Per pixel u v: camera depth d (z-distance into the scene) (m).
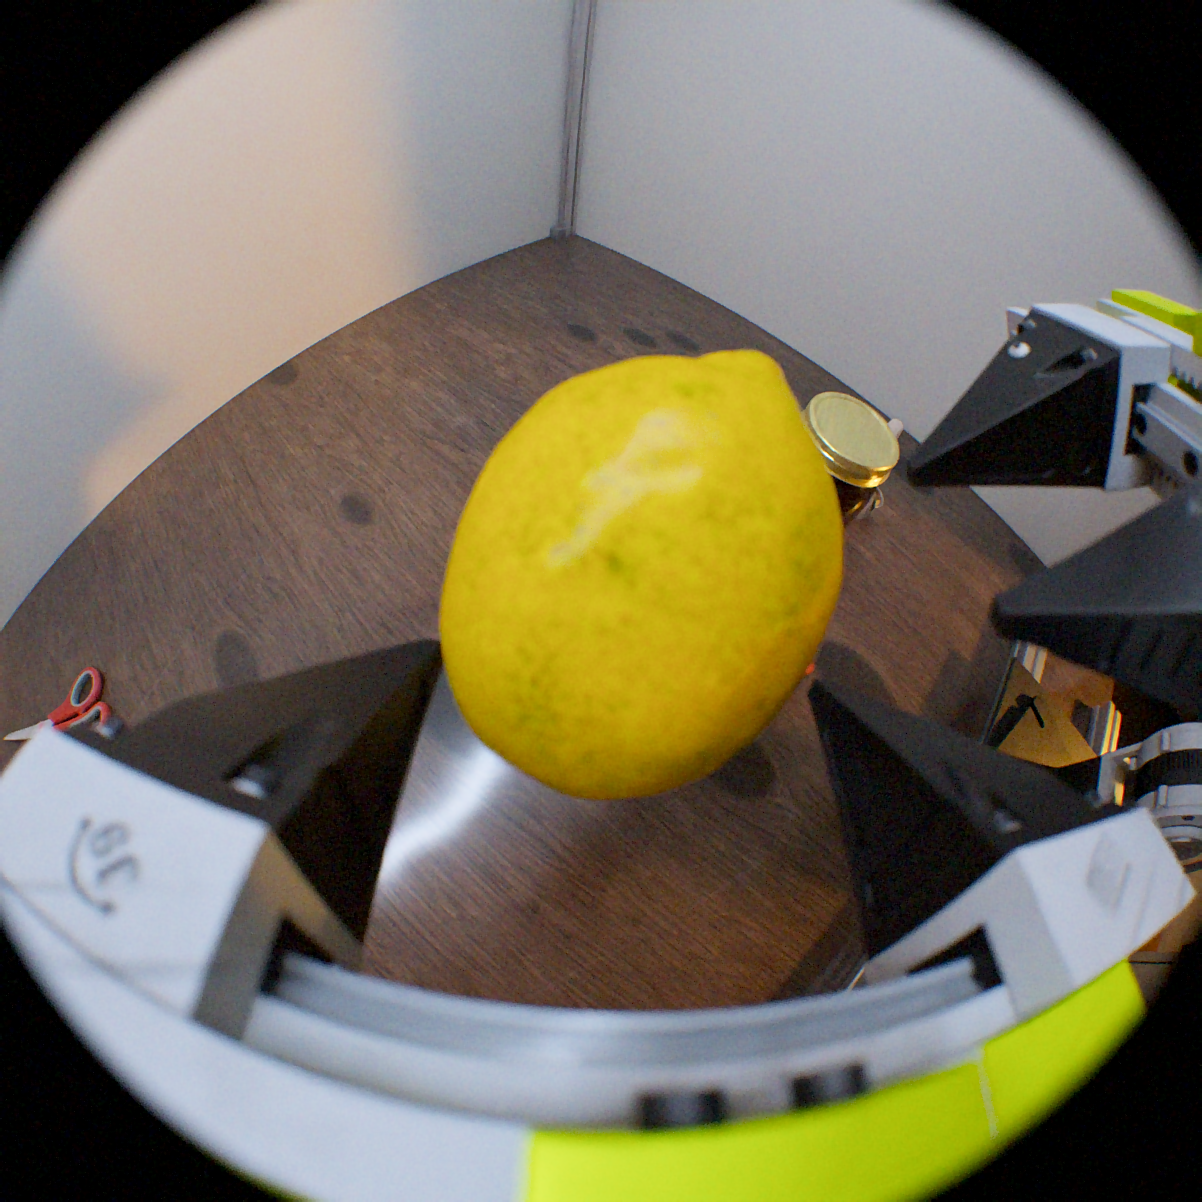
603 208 0.563
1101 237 0.189
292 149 0.273
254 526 0.366
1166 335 0.051
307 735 0.057
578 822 0.298
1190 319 0.050
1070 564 0.052
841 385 0.522
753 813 0.309
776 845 0.300
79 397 0.263
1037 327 0.083
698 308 0.557
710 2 0.240
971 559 0.429
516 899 0.272
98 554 0.334
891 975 0.053
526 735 0.075
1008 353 0.087
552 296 0.540
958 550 0.432
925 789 0.060
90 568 0.326
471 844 0.285
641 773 0.075
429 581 0.361
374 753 0.064
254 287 0.361
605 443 0.065
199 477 0.384
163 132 0.161
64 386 0.241
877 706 0.090
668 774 0.077
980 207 0.263
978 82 0.167
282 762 0.052
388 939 0.249
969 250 0.303
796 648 0.073
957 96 0.192
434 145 0.379
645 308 0.544
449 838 0.285
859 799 0.079
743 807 0.311
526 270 0.567
